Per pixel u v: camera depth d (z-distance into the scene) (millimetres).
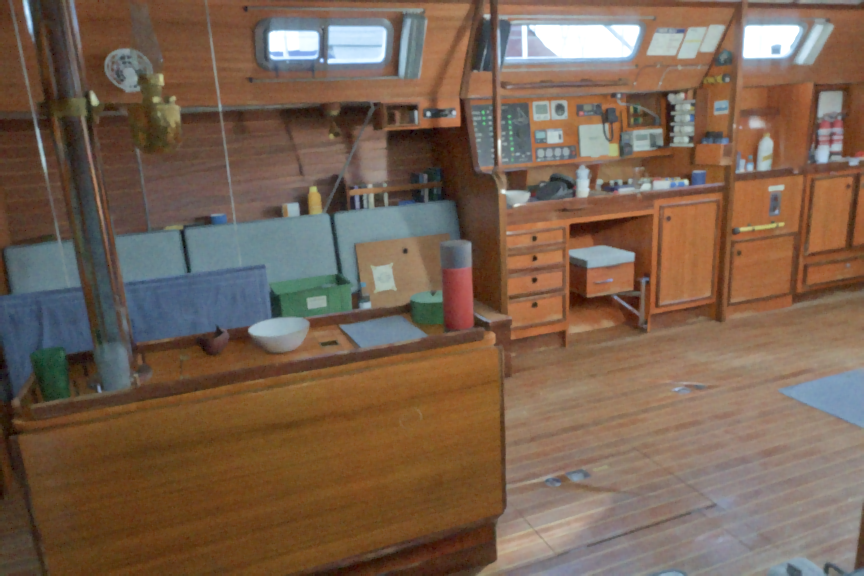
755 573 1784
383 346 1576
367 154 3701
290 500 1553
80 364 1654
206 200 3338
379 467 1622
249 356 1646
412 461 1653
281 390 1483
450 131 3566
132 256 2936
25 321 2378
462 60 3152
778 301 4100
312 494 1571
